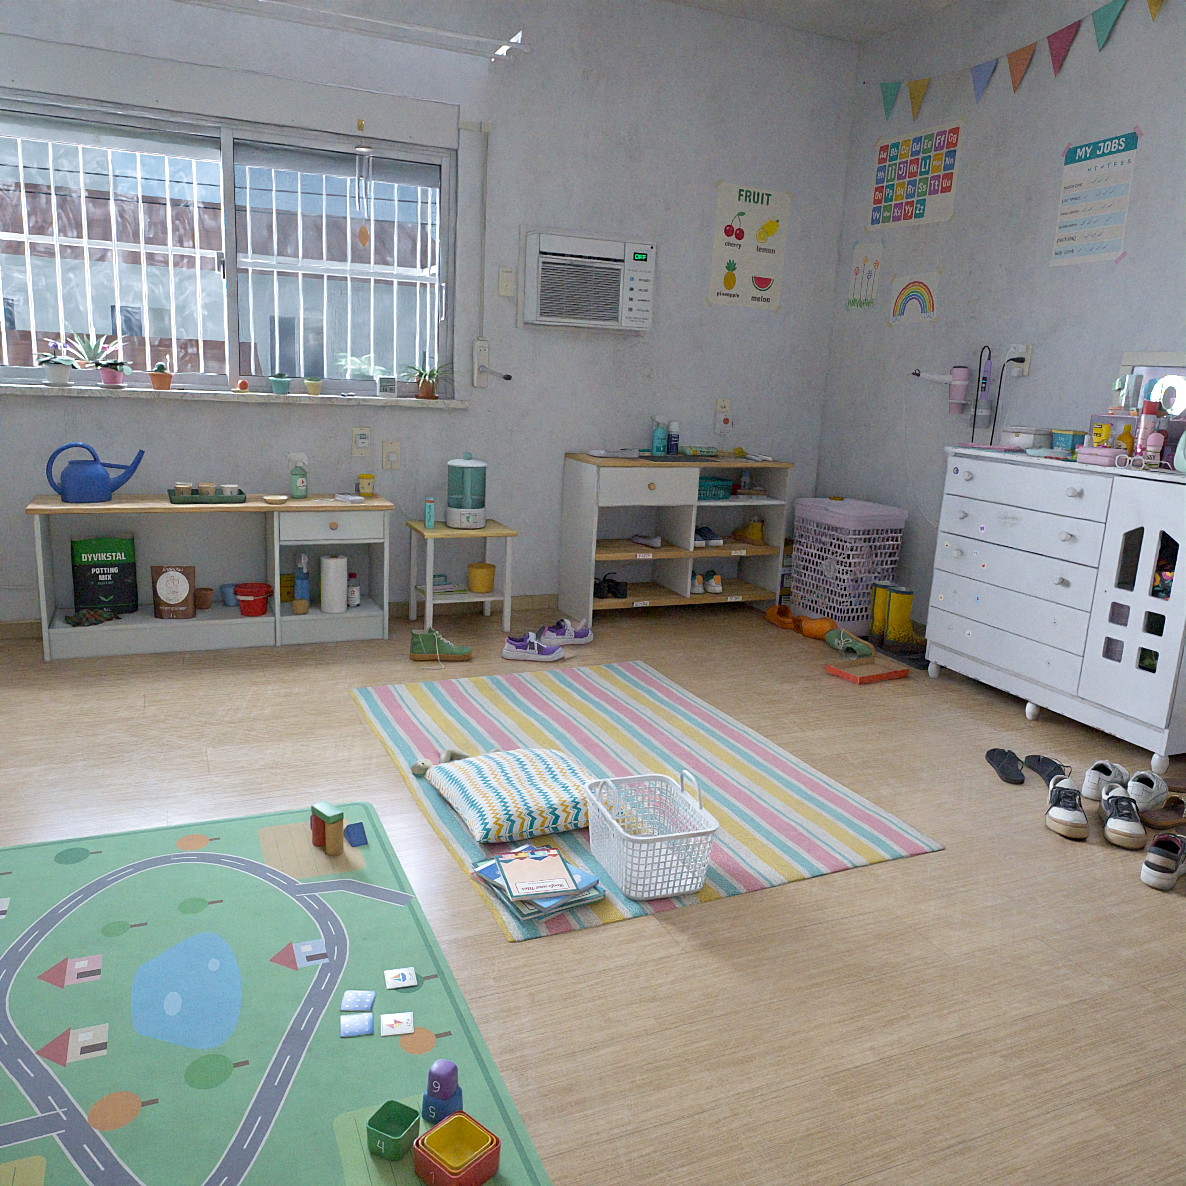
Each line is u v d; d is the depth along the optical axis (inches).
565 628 158.42
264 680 134.64
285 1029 65.26
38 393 139.29
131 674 134.35
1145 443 121.98
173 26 138.73
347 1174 53.96
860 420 186.57
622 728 122.93
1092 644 123.20
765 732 124.56
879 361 180.95
